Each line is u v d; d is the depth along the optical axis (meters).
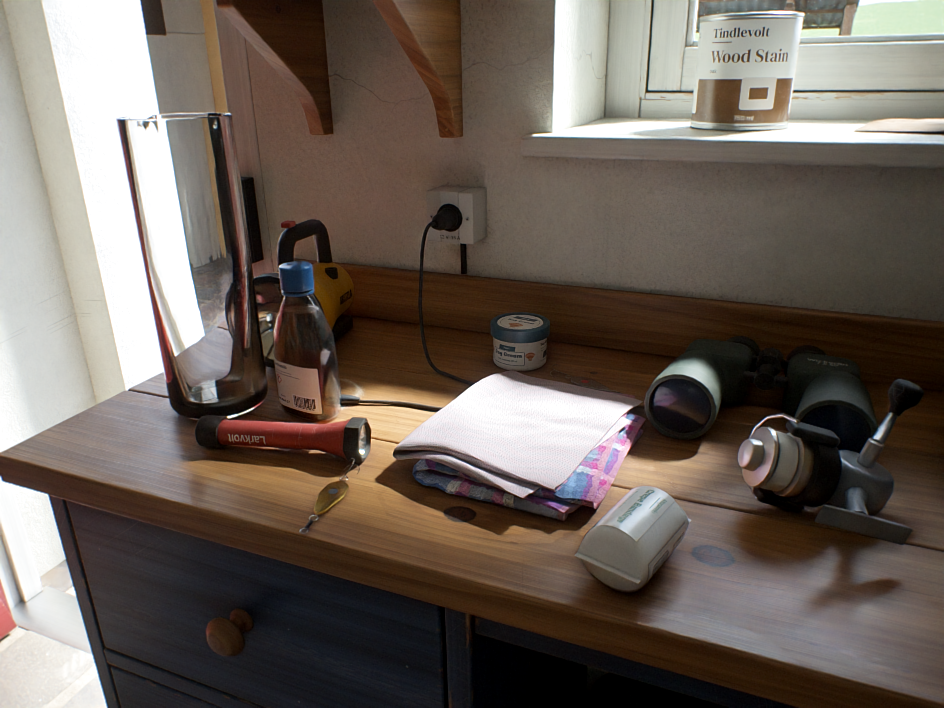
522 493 0.533
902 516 0.536
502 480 0.549
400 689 0.589
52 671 1.552
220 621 0.610
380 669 0.589
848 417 0.582
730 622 0.438
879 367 0.747
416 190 0.902
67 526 0.695
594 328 0.854
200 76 4.004
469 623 0.533
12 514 1.686
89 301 1.802
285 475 0.605
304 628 0.609
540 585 0.472
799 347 0.740
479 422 0.635
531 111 0.812
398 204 0.919
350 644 0.593
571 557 0.499
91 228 1.711
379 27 0.847
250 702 0.683
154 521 0.588
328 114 0.902
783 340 0.774
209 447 0.652
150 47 3.669
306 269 0.650
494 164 0.851
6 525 1.675
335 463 0.622
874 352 0.743
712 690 0.475
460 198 0.835
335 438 0.612
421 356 0.847
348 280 0.909
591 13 0.897
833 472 0.509
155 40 3.692
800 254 0.756
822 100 0.915
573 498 0.534
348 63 0.878
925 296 0.725
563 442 0.607
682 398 0.639
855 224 0.727
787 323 0.767
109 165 1.728
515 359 0.793
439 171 0.881
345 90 0.892
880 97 0.890
